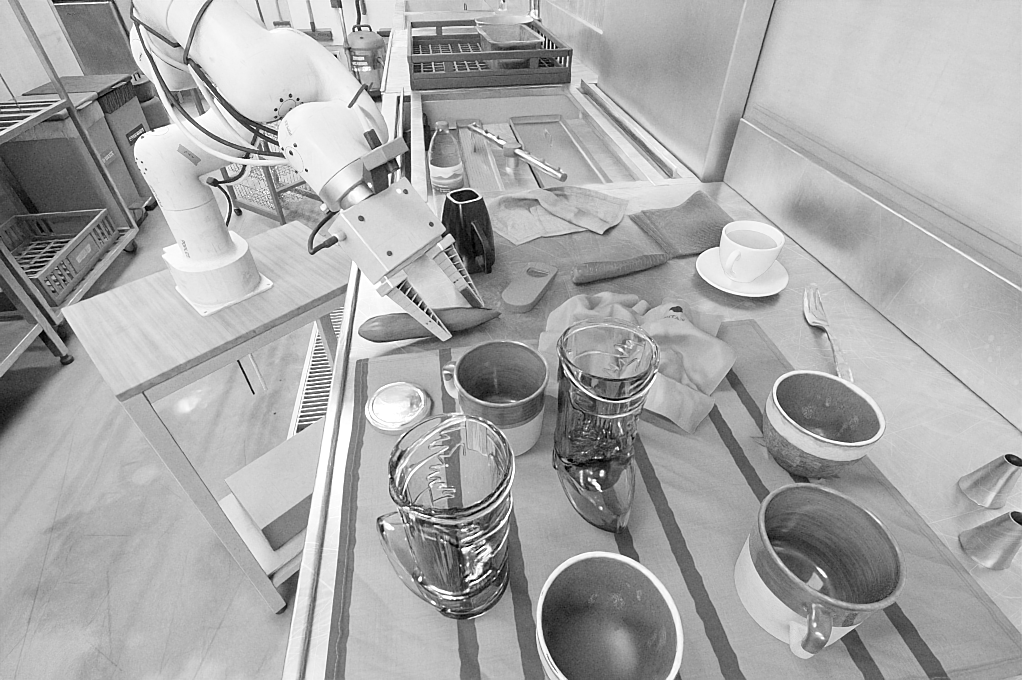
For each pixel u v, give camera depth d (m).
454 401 0.544
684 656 0.355
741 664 0.351
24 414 1.727
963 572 0.399
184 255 0.844
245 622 1.211
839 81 0.712
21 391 1.811
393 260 0.559
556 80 1.569
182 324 0.843
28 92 2.488
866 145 0.679
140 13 0.556
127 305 0.886
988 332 0.527
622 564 0.336
